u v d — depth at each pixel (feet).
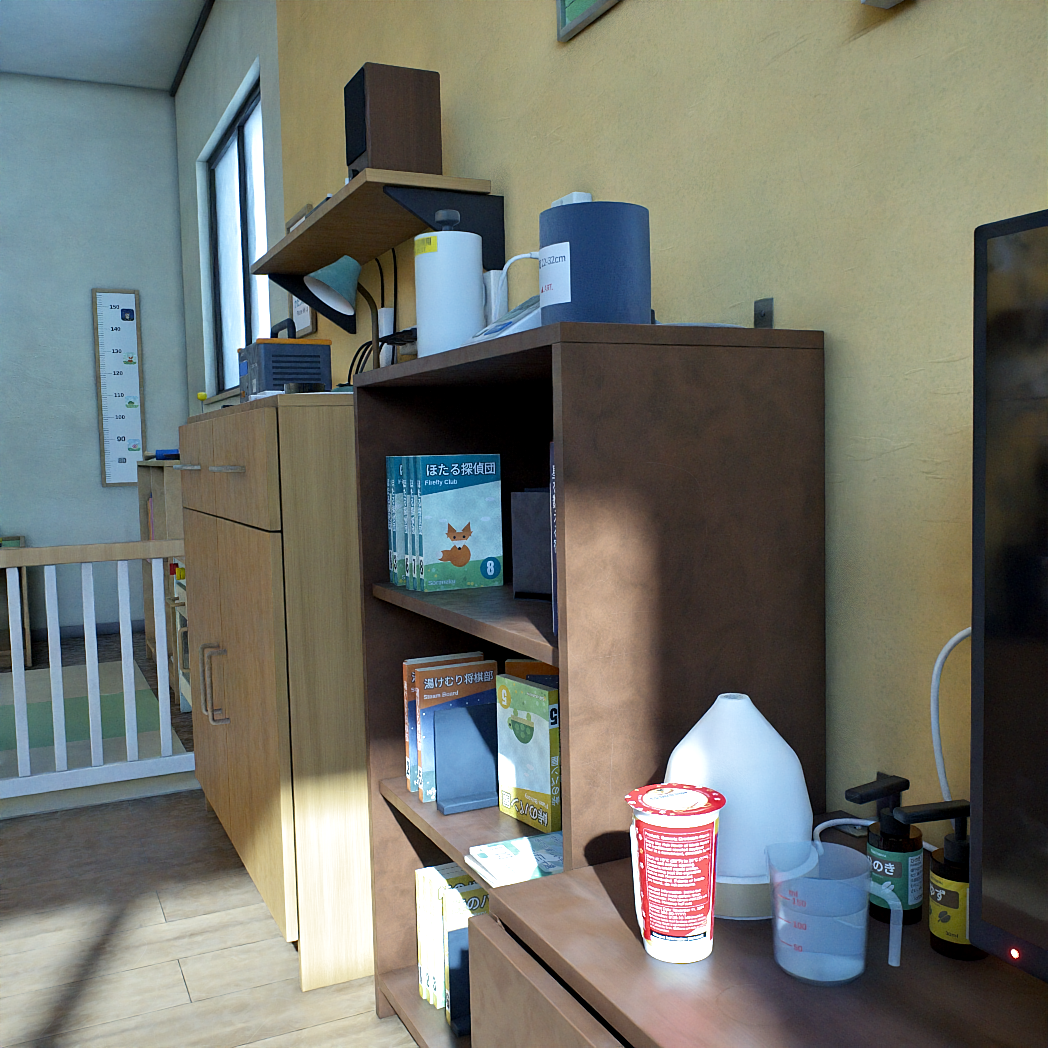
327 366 7.189
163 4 12.743
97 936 5.817
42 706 11.198
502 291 5.518
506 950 2.609
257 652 5.392
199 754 7.550
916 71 2.993
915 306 3.044
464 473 4.478
